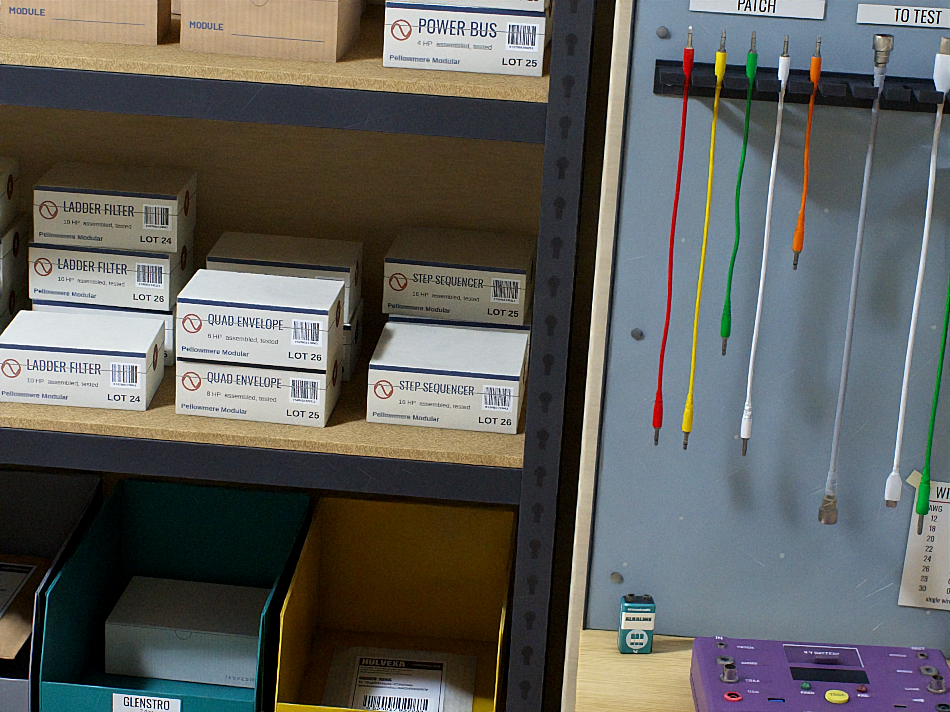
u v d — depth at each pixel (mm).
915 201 1711
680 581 1825
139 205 2291
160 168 2384
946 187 1705
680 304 1750
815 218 1721
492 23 2079
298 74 2050
